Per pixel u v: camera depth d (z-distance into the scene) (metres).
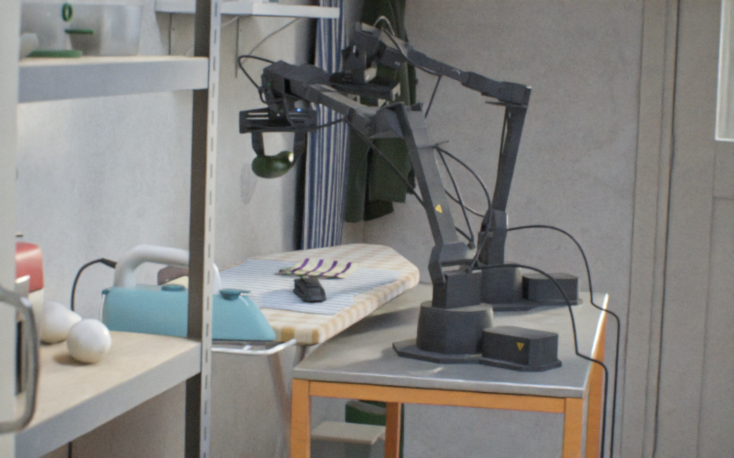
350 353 2.977
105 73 2.101
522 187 4.958
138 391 2.274
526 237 4.969
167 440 3.581
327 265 3.470
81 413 2.093
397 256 3.736
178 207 3.562
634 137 4.865
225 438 3.951
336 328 2.919
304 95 3.210
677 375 4.907
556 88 4.905
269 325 2.763
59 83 1.972
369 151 4.804
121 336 2.529
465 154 4.988
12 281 1.623
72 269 3.058
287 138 4.278
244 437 4.088
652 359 4.904
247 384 4.087
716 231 4.851
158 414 3.521
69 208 3.029
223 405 3.923
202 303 2.536
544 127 4.925
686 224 4.858
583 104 4.891
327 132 4.425
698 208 4.845
